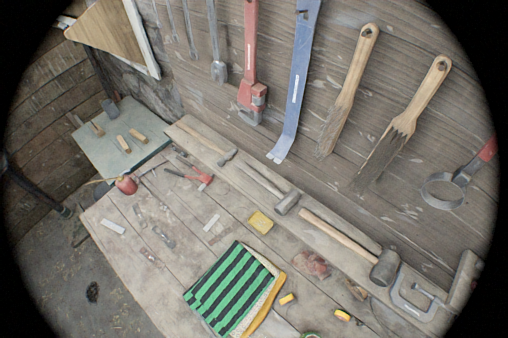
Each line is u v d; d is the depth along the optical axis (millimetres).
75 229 1922
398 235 580
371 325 784
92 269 1764
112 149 1310
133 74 1323
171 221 1048
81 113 1836
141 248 974
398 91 346
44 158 1761
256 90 515
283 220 722
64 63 1493
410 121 325
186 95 908
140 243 992
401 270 620
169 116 1316
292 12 376
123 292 1671
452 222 424
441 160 364
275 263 932
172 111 1286
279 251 959
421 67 294
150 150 1293
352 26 325
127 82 1476
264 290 847
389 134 367
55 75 1487
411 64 302
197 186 1150
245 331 792
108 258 954
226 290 858
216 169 840
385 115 391
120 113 1490
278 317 820
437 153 362
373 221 620
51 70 1440
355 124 452
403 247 596
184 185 1155
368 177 408
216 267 900
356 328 783
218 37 505
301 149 632
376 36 283
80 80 1673
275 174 820
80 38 702
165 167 1222
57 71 1483
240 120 752
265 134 705
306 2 318
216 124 898
